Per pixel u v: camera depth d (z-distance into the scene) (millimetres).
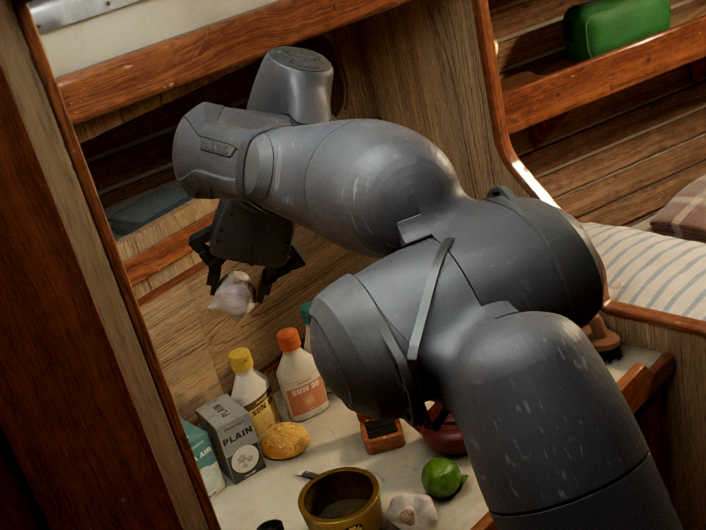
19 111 409
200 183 975
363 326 659
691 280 1674
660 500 608
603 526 587
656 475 616
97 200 465
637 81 1883
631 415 621
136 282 1424
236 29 1279
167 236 1457
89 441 463
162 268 1453
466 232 699
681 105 2203
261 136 855
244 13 1289
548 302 684
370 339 656
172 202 1569
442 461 1326
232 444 1451
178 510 536
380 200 709
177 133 1016
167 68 1250
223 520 1411
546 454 590
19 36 424
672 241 1804
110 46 1223
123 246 1407
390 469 1428
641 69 1877
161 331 1488
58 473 455
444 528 1297
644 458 614
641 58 1869
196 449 1422
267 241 1219
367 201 711
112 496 478
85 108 1215
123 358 492
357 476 1340
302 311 1583
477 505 1321
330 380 687
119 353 490
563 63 2004
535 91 1793
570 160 2121
